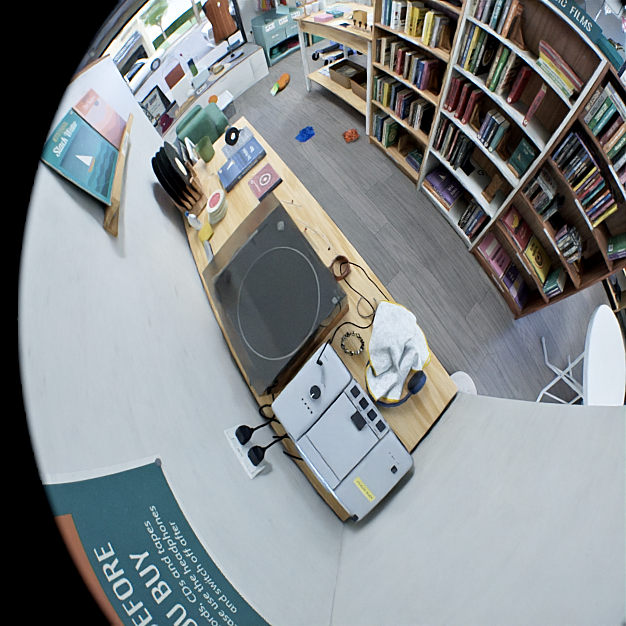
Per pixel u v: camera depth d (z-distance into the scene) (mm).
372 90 1351
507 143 1030
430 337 1561
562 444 195
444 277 1644
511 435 318
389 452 499
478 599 135
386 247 1668
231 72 1698
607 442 119
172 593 69
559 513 132
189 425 308
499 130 846
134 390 200
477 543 210
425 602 183
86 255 127
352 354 661
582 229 844
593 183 517
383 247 1667
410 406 650
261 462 458
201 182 782
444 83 893
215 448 346
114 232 231
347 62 1745
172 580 83
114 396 147
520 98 747
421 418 645
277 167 789
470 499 295
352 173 1785
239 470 375
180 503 181
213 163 803
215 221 721
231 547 217
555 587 70
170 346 363
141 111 489
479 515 250
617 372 826
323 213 752
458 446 455
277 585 230
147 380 244
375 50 1044
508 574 133
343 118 1926
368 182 1772
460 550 224
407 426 640
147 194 465
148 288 349
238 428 434
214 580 141
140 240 362
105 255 194
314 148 1836
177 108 1541
